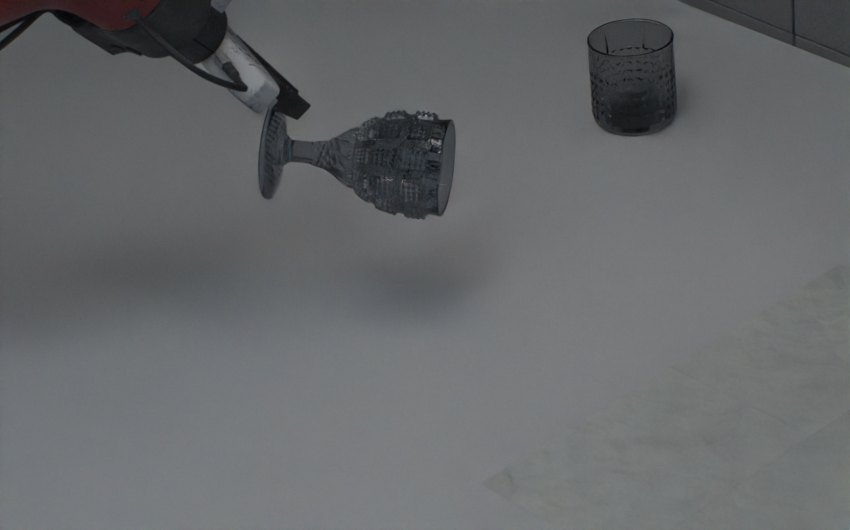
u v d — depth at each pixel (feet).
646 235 7.231
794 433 6.317
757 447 6.281
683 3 8.542
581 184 7.527
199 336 6.993
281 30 8.669
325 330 6.955
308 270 7.246
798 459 6.221
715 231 7.213
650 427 6.400
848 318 6.750
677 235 7.214
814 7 8.560
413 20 8.636
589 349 6.742
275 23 8.723
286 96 6.674
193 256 7.381
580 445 6.361
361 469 6.365
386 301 7.056
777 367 6.580
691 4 9.102
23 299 7.262
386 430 6.504
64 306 7.205
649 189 7.461
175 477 6.415
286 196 7.641
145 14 6.199
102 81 8.457
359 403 6.625
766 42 8.225
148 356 6.928
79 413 6.716
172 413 6.671
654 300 6.924
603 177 7.551
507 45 8.395
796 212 7.261
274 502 6.279
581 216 7.362
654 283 7.001
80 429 6.649
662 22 8.431
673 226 7.261
